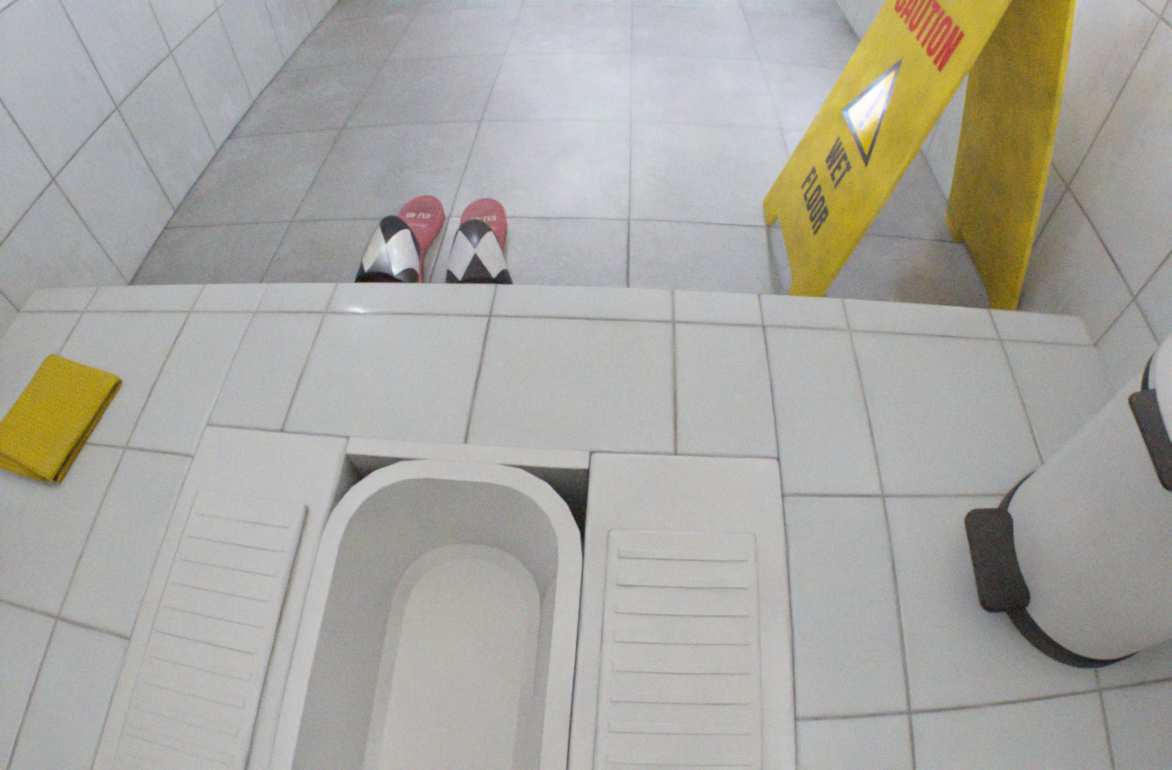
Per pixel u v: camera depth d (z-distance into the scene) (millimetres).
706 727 434
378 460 606
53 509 566
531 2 1579
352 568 558
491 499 594
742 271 944
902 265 945
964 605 483
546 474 599
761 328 674
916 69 617
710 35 1426
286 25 1435
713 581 503
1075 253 676
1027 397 605
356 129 1230
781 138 1153
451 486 587
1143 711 402
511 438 607
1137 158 548
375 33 1521
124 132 940
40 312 749
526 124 1200
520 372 652
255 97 1350
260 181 1147
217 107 1208
